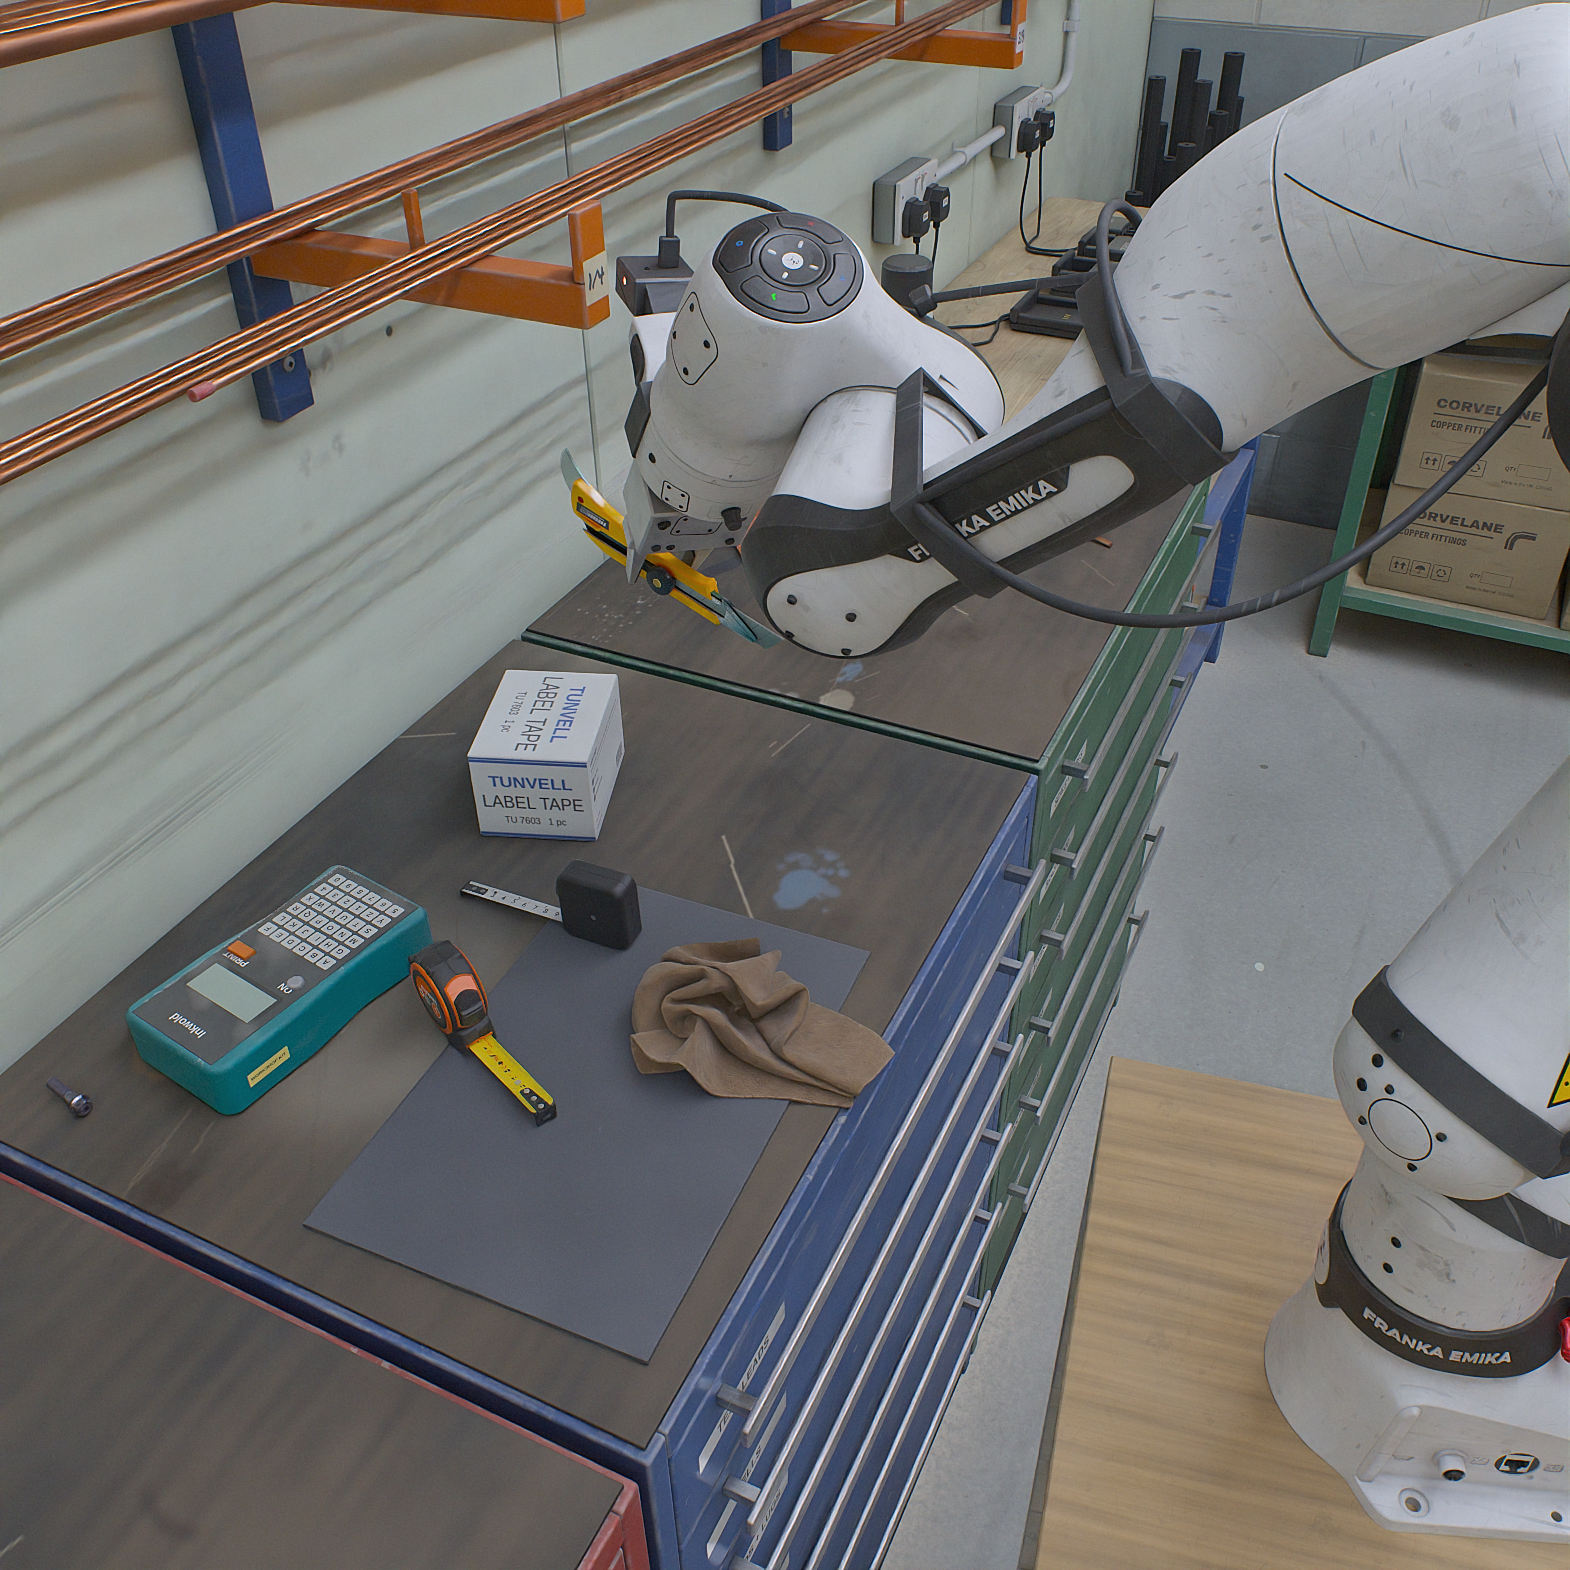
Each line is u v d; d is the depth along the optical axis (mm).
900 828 1242
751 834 1237
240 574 1134
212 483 1084
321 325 854
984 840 1228
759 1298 923
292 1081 1023
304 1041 1025
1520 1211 713
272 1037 998
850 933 1138
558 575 1559
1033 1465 1761
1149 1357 903
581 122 1391
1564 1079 595
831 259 694
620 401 1586
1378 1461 815
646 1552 839
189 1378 843
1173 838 2710
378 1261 905
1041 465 606
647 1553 842
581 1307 874
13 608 954
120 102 930
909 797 1276
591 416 1547
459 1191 943
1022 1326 1911
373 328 1200
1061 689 1409
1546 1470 809
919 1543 1688
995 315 2307
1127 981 2415
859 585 689
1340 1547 809
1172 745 2946
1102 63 2958
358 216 1151
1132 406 569
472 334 1320
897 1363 1409
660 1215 926
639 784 1295
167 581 1068
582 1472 797
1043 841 1408
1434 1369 778
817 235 699
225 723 1160
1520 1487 821
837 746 1338
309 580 1207
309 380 1120
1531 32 480
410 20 1147
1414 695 3081
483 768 1195
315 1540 768
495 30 1242
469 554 1403
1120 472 600
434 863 1211
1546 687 3100
